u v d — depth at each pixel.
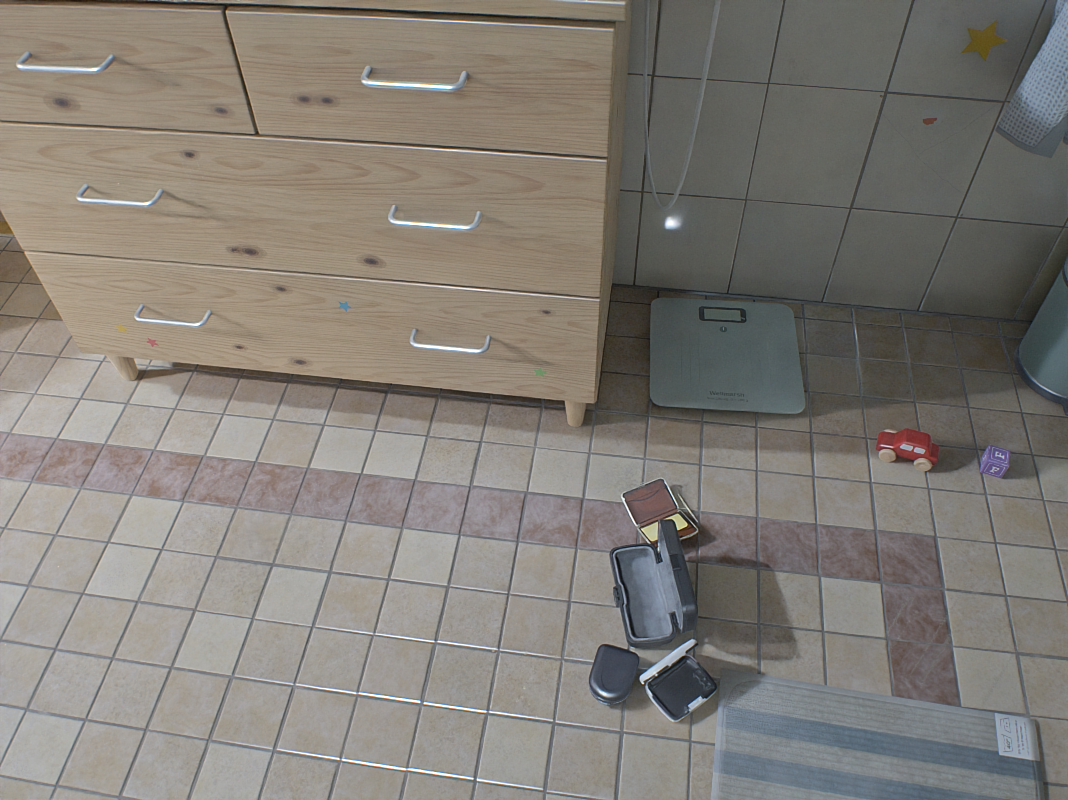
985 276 1.815
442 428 1.741
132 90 1.242
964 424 1.721
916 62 1.496
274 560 1.563
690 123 1.652
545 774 1.322
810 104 1.586
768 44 1.513
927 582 1.508
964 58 1.477
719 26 1.502
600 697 1.368
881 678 1.403
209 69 1.199
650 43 1.544
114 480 1.677
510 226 1.334
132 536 1.597
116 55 1.202
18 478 1.684
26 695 1.410
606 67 1.116
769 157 1.682
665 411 1.757
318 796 1.306
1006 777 1.295
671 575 1.481
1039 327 1.718
